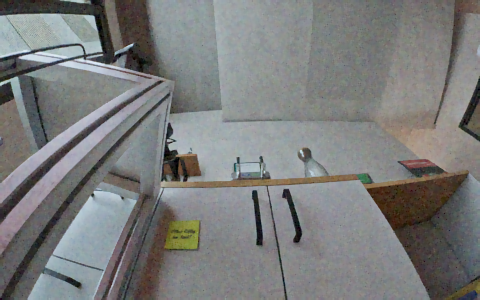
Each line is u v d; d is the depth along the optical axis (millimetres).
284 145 1656
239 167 1001
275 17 1454
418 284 207
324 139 1712
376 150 1496
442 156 1889
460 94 1452
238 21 1494
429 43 1331
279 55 1680
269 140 1746
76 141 117
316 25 1464
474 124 2076
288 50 1643
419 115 1937
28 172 75
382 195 602
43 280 244
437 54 1380
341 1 1284
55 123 326
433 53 1388
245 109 2061
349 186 454
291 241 343
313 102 1972
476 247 422
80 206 108
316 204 417
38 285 231
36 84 265
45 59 220
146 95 214
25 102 257
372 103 1915
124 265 265
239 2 1383
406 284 216
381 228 330
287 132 1867
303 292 255
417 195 616
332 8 1341
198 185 503
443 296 419
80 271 280
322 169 1333
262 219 396
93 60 1472
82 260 302
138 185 421
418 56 1461
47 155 91
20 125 780
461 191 575
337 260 293
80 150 107
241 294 264
